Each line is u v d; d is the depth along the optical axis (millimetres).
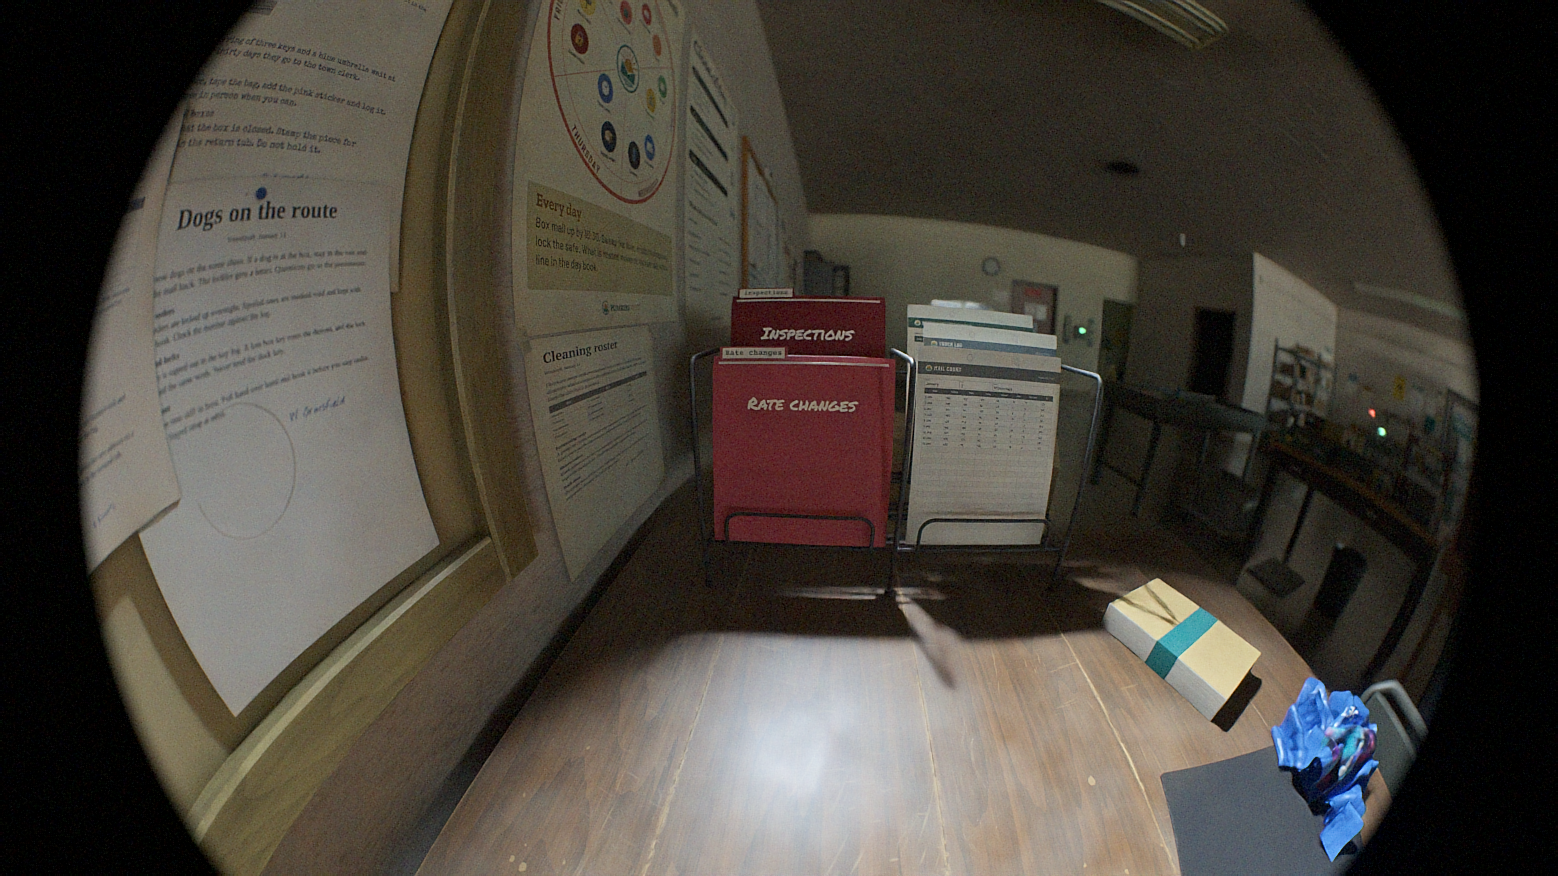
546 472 481
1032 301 6642
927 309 607
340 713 142
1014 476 538
